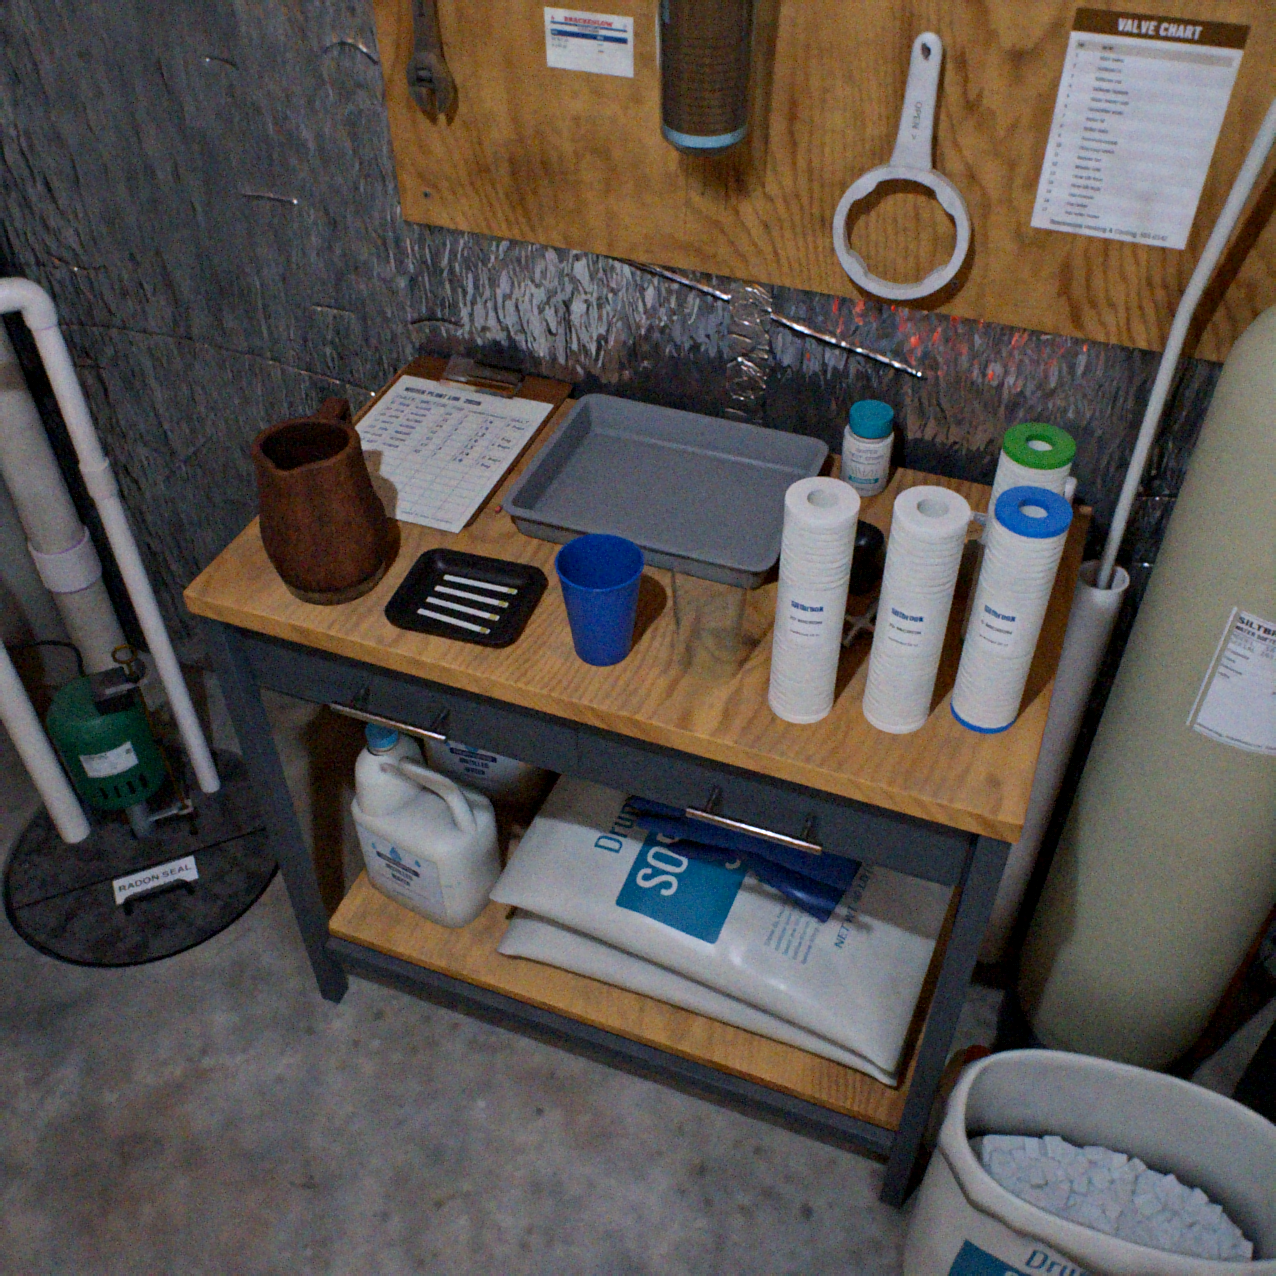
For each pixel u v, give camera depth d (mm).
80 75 1655
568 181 1476
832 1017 1588
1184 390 1386
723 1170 1756
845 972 1616
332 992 1926
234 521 2127
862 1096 1652
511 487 1448
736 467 1545
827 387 1547
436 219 1575
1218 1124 1409
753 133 1359
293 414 1912
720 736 1230
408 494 1510
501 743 1404
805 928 1636
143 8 1555
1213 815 1351
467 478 1532
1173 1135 1465
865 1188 1736
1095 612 1491
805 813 1293
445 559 1407
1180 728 1314
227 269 1774
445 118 1481
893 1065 1572
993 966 1985
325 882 2111
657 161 1420
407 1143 1787
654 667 1300
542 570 1412
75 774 2013
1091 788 1497
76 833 2170
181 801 2134
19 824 2204
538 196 1503
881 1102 1646
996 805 1166
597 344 1629
